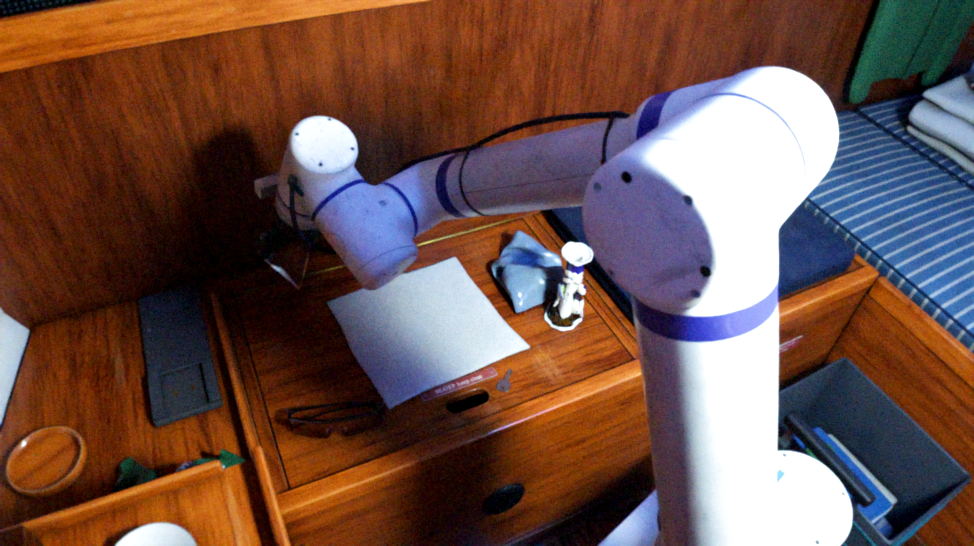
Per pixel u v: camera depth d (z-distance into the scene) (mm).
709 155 476
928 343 1368
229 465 971
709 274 476
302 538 1054
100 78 1004
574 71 1434
